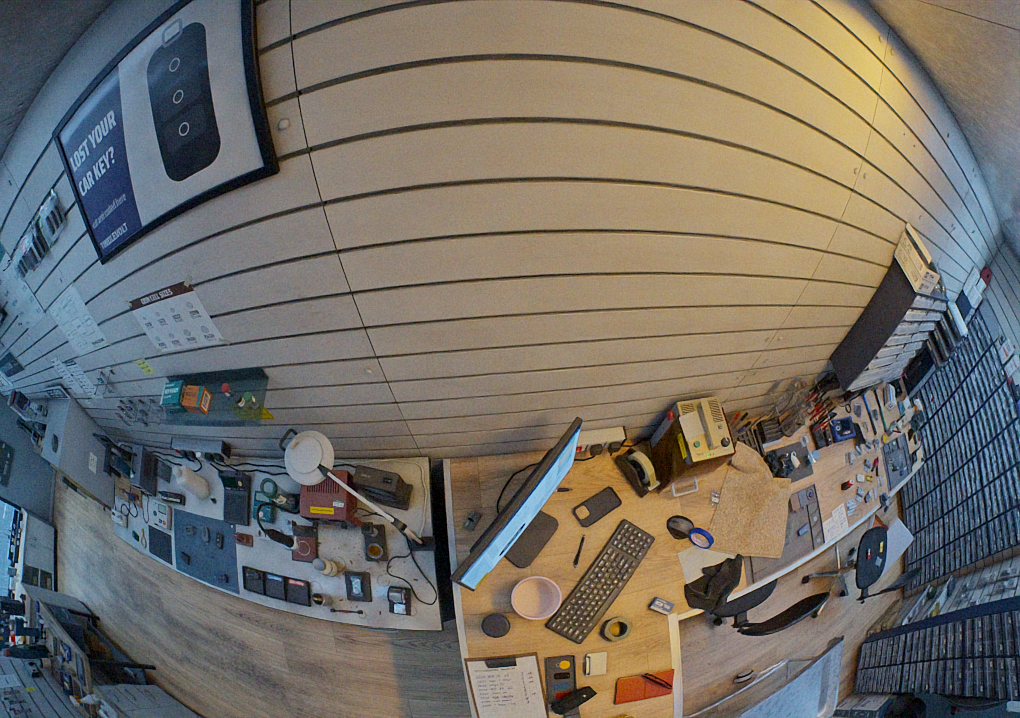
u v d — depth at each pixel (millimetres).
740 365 1067
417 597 1053
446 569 1493
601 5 314
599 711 835
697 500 1277
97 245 351
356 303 712
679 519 1208
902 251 608
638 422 1288
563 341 880
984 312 685
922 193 433
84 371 669
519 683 916
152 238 444
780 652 1379
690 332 901
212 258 543
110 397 835
